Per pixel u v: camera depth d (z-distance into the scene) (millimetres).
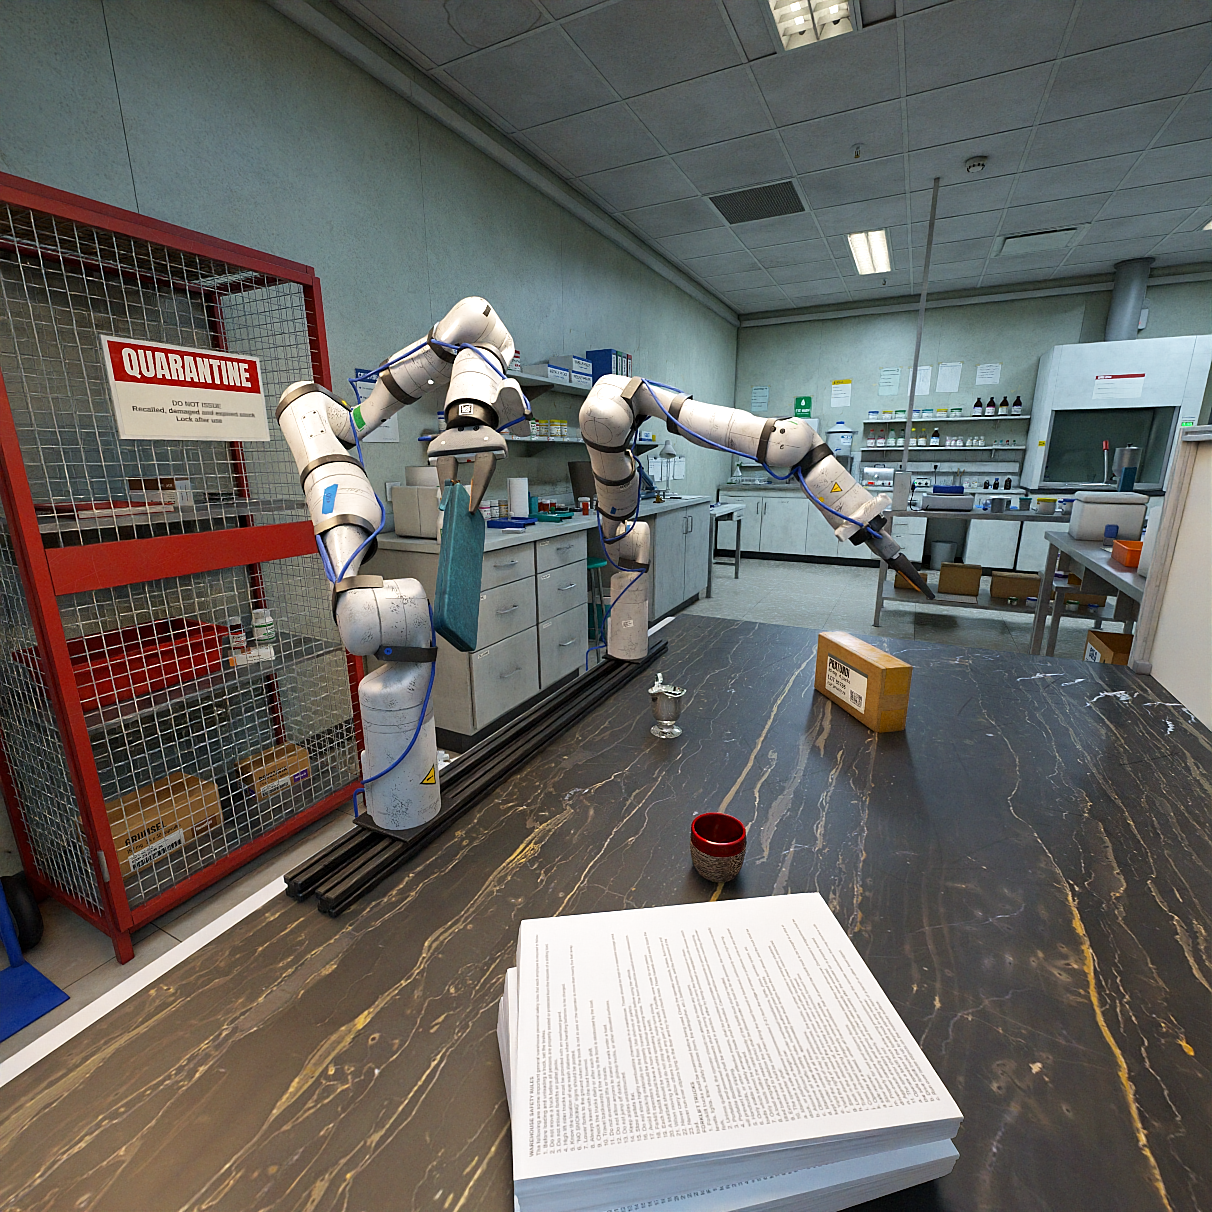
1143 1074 511
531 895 724
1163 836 828
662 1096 408
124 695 1548
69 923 1624
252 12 1982
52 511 1415
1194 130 3144
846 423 6933
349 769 2176
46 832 1562
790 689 1352
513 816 882
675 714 1112
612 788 955
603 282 4241
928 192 3874
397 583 752
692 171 3568
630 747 1088
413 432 2806
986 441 6354
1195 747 1076
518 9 2264
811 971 506
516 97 2820
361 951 643
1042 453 5584
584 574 3169
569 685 1302
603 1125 391
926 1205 423
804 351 6969
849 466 6706
